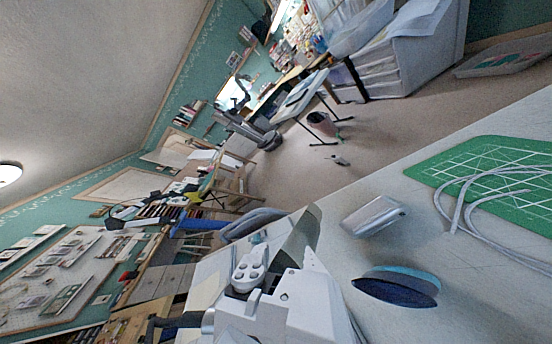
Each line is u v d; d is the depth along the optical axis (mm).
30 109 991
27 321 993
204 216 2335
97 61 1141
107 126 1771
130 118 2062
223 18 1879
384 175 246
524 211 132
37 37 790
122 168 2477
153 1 1182
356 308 175
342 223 200
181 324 64
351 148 1114
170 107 2608
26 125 1038
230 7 1817
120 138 2209
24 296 1059
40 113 1059
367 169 907
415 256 165
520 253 123
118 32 1122
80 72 1093
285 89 2738
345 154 1122
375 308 164
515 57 687
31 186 1444
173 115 2729
